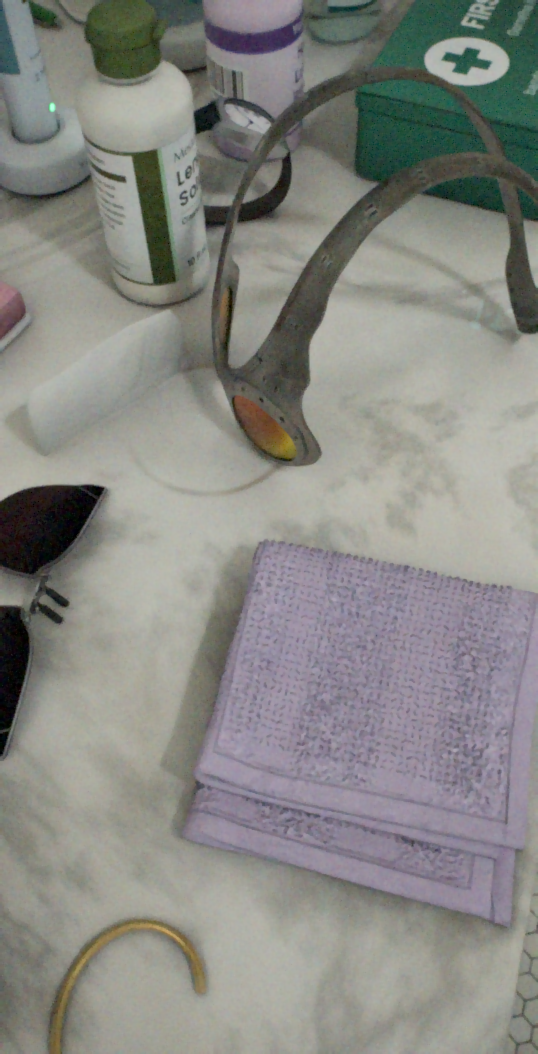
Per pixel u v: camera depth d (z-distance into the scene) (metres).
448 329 0.521
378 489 0.461
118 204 0.480
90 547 0.446
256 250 0.562
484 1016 0.331
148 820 0.373
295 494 0.460
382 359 0.510
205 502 0.459
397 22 0.702
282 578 0.397
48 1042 0.330
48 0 0.732
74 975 0.338
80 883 0.360
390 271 0.549
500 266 0.549
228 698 0.367
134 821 0.373
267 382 0.423
